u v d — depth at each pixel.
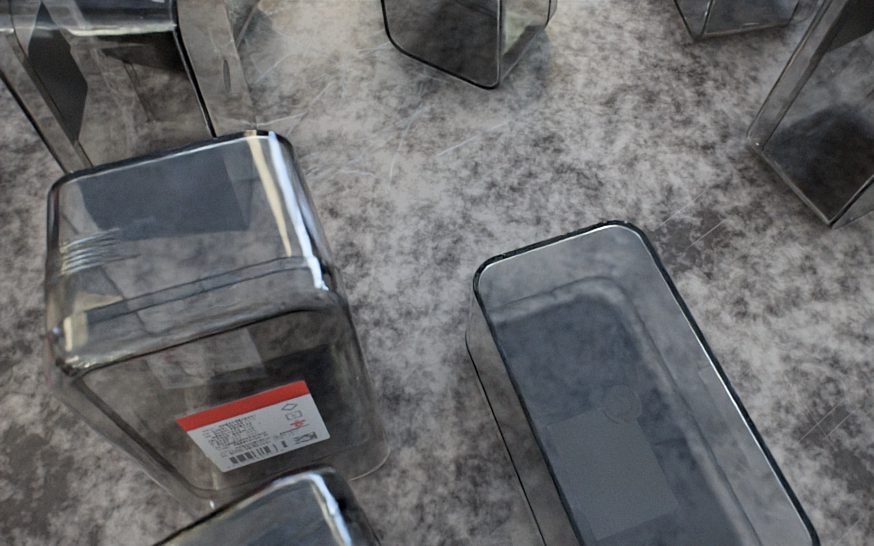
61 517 0.423
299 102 0.570
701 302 0.489
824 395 0.459
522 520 0.422
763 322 0.482
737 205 0.526
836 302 0.489
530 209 0.524
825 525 0.422
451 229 0.515
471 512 0.424
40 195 0.527
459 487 0.431
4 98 0.569
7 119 0.560
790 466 0.438
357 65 0.588
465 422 0.449
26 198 0.526
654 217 0.521
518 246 0.509
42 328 0.479
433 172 0.539
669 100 0.572
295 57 0.592
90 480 0.433
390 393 0.458
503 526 0.421
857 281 0.497
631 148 0.550
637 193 0.530
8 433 0.446
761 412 0.453
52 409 0.453
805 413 0.453
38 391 0.459
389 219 0.519
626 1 0.623
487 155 0.546
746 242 0.511
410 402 0.455
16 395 0.457
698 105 0.569
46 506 0.426
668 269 0.501
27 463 0.438
